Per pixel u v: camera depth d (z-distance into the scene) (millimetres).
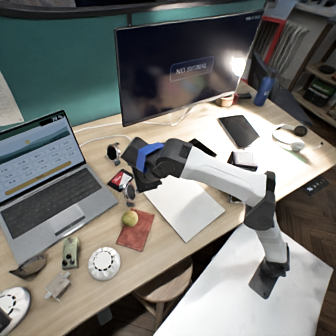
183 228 807
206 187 938
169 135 1122
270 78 1221
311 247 1595
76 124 1129
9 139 723
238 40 892
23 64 826
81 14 809
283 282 762
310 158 1104
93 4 4435
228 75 1012
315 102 2510
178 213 843
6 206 790
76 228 767
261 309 705
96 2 4524
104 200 839
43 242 723
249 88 1475
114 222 806
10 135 721
